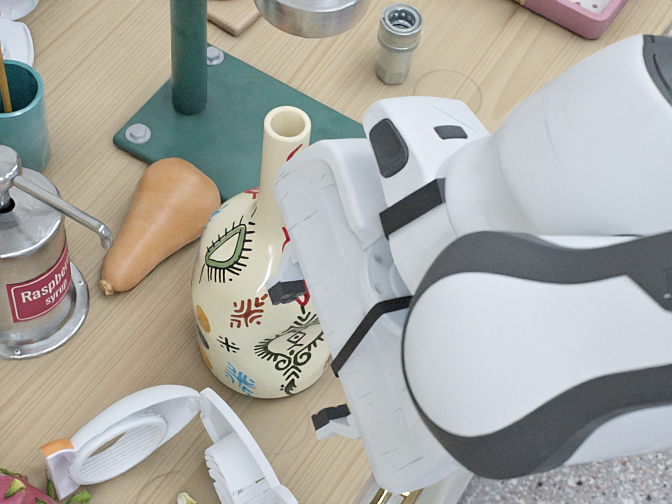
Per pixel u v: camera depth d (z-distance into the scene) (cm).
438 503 167.5
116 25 120.1
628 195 57.5
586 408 48.7
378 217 71.7
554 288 49.4
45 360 99.8
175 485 94.9
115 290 102.7
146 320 102.6
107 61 117.5
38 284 94.6
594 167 57.5
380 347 72.2
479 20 124.7
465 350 51.0
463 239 54.0
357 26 122.8
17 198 92.6
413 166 66.6
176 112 113.3
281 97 115.4
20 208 92.2
